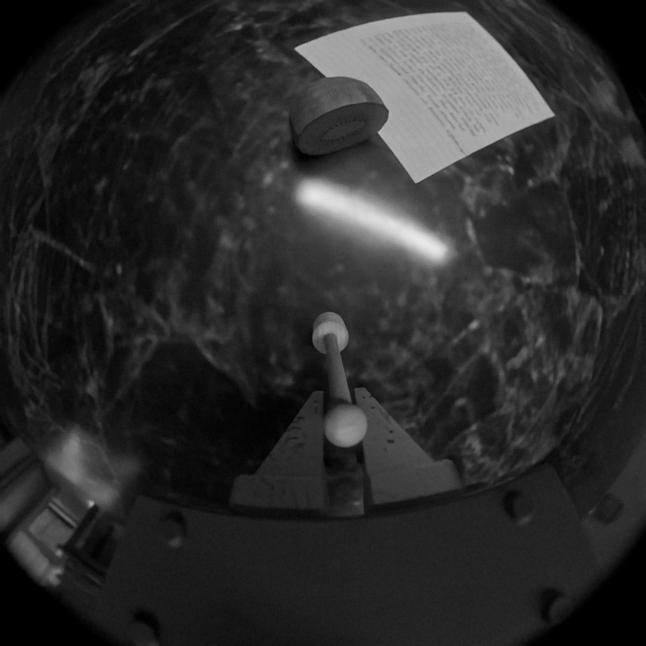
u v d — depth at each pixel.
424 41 0.117
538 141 0.136
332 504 0.207
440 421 0.187
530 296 0.166
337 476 0.198
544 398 0.188
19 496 0.711
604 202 0.143
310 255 0.159
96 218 0.148
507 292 0.165
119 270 0.158
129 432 0.191
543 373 0.182
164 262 0.158
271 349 0.172
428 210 0.153
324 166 0.147
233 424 0.185
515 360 0.178
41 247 0.149
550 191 0.146
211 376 0.176
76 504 1.294
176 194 0.148
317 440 0.074
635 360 0.189
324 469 0.071
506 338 0.173
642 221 0.142
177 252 0.157
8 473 0.643
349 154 0.145
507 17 0.091
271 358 0.174
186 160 0.143
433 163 0.145
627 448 0.250
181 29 0.107
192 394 0.180
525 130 0.134
